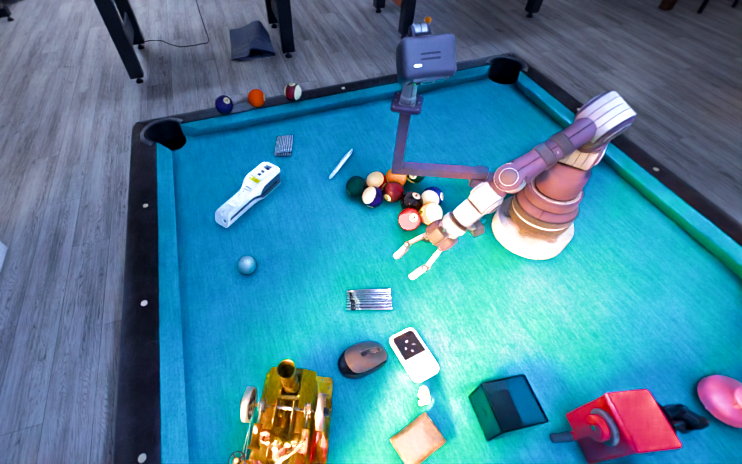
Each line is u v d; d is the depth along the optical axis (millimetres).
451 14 3470
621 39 3068
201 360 727
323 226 931
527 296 793
